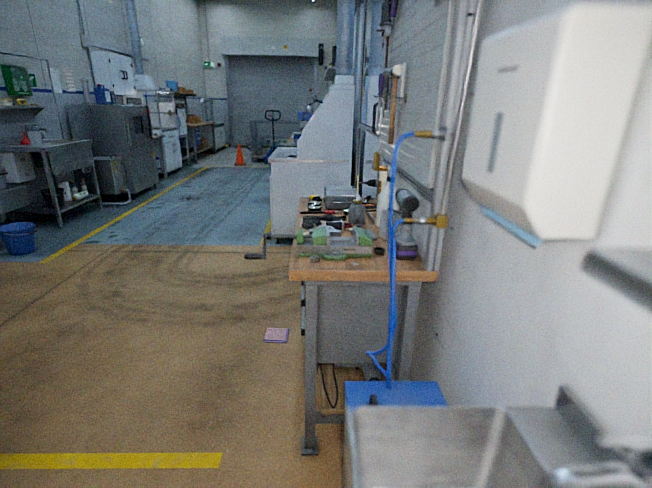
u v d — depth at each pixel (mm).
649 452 454
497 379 948
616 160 574
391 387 1187
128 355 2155
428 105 1194
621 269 400
